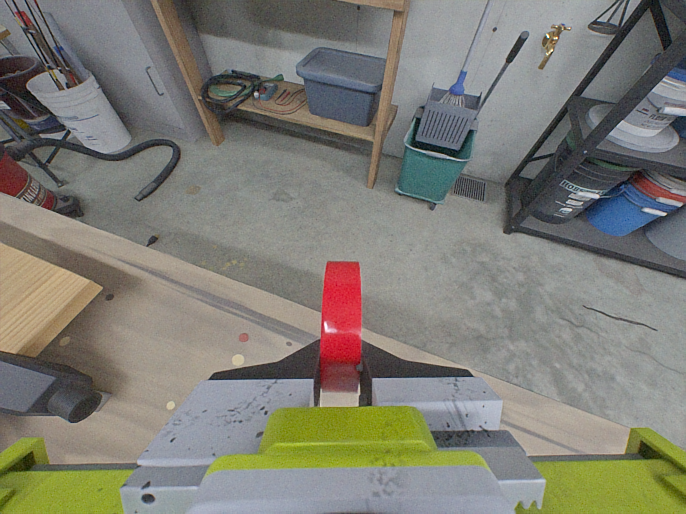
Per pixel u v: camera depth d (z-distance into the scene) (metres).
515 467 0.056
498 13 1.027
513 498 0.054
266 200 1.446
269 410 0.071
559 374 0.993
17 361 0.213
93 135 1.522
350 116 1.282
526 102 1.223
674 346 1.067
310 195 1.477
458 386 0.080
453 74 1.237
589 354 1.038
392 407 0.056
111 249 0.372
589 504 0.057
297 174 1.571
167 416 0.265
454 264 1.252
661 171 0.909
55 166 1.544
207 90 1.431
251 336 0.311
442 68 1.234
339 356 0.111
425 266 1.241
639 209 1.135
